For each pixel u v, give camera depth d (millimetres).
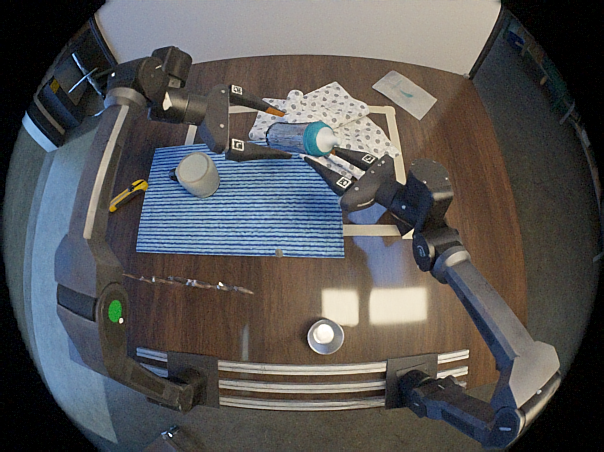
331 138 439
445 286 599
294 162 684
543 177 1479
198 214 648
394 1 557
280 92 757
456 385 371
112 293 223
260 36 725
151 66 248
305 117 645
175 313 585
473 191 669
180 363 524
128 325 572
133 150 711
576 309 1178
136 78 235
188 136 717
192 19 615
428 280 604
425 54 751
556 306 1210
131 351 553
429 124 728
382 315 584
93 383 1104
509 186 676
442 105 753
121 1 415
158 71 266
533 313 1214
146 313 583
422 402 369
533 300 1238
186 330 574
